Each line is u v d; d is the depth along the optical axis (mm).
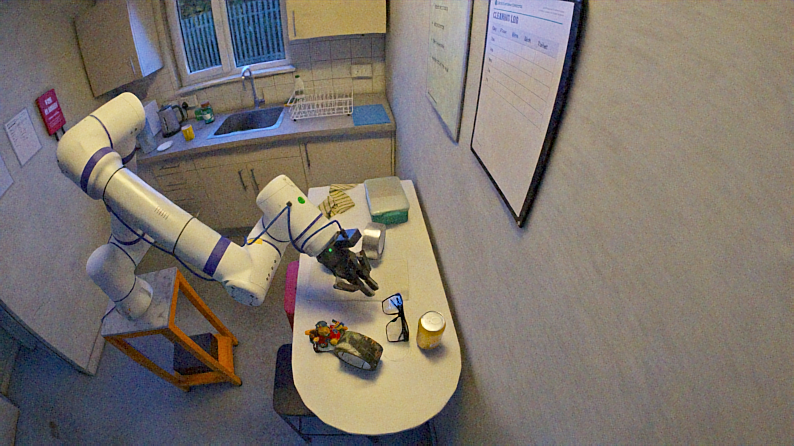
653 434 135
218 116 1940
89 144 405
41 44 667
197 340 1285
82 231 1312
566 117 278
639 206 191
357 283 695
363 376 640
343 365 660
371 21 1518
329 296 811
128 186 464
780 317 51
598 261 248
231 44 1754
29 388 728
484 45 432
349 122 1718
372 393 607
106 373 1164
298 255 2106
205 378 1215
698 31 95
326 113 1751
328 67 1954
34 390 749
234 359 1461
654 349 163
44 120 867
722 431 67
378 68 2013
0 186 547
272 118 2026
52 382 902
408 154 1368
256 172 1812
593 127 238
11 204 645
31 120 755
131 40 1204
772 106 55
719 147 105
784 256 55
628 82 180
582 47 225
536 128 331
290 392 817
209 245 552
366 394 605
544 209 346
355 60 1949
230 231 2206
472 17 467
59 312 961
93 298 1333
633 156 192
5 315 757
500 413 473
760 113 66
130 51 1251
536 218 367
